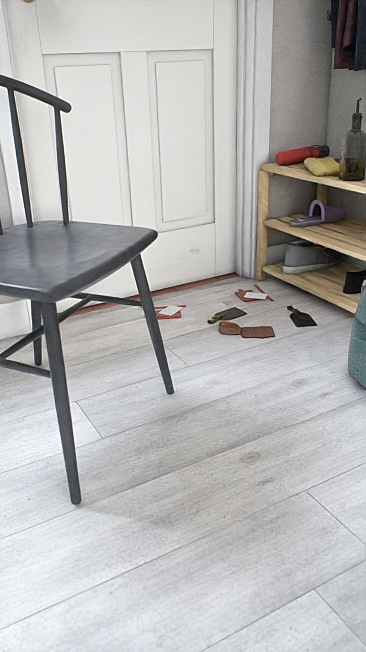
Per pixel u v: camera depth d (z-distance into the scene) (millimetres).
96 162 1890
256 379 1565
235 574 978
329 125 2185
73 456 1113
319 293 1960
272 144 2104
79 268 1073
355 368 1476
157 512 1118
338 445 1289
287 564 993
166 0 1806
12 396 1531
